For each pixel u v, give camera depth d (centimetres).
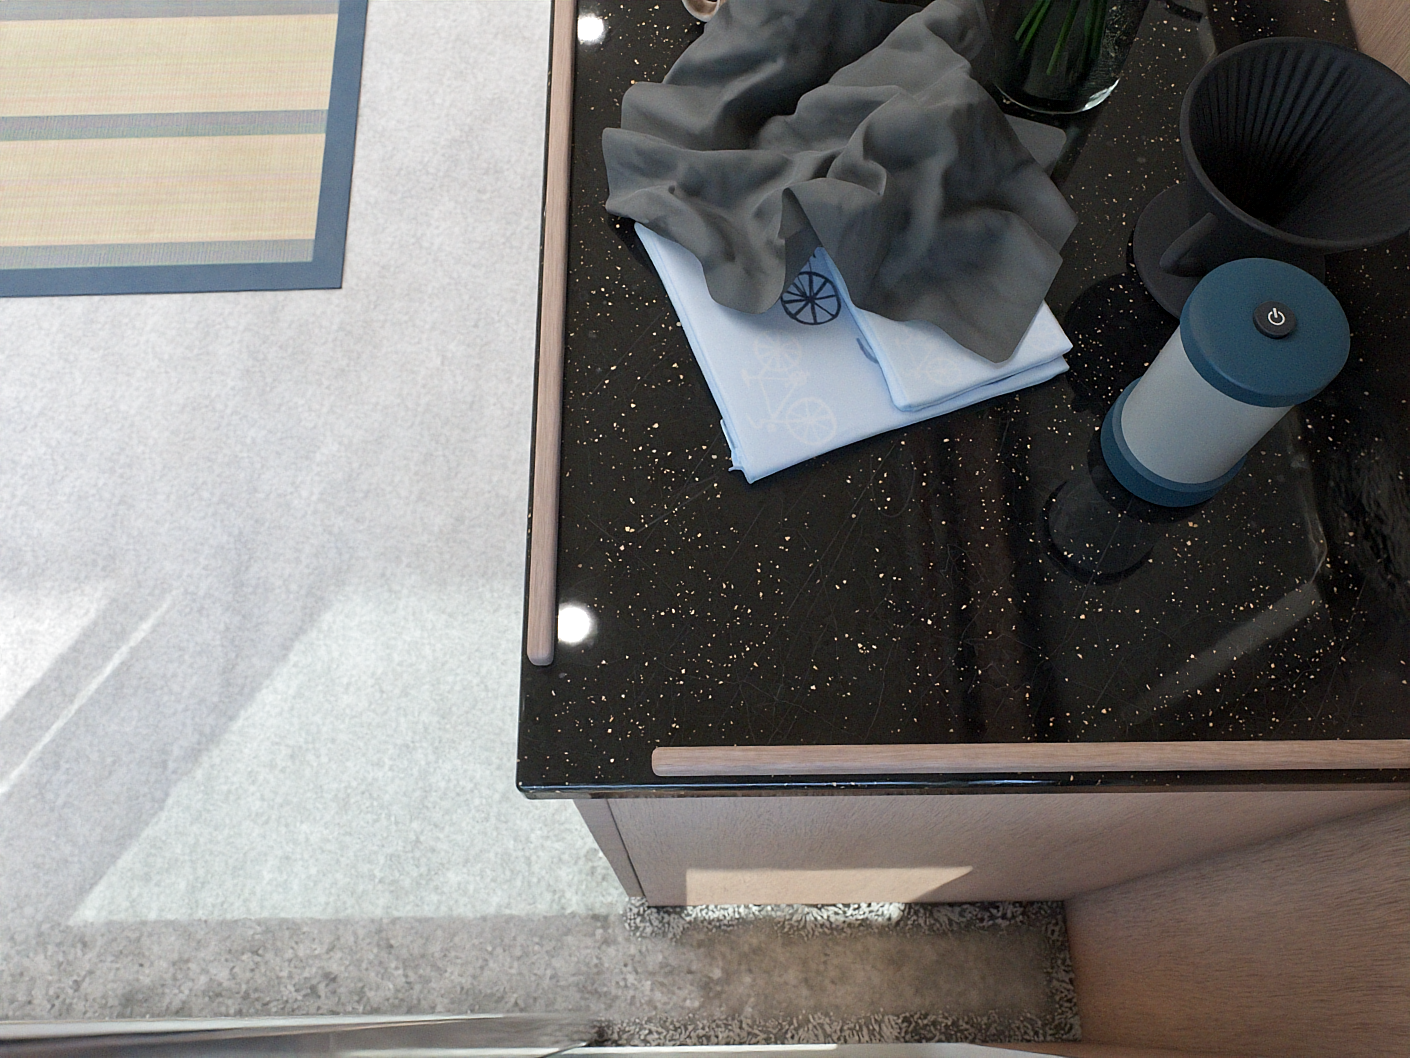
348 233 172.5
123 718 146.0
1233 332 53.1
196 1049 24.3
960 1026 134.1
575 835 141.4
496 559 154.1
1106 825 80.7
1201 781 58.9
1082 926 132.6
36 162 176.0
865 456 65.0
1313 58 62.5
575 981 135.4
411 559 154.0
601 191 71.3
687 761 57.0
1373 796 70.5
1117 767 57.6
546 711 59.7
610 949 136.8
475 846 140.8
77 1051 19.6
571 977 135.6
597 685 60.2
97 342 165.4
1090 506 64.1
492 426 161.2
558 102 71.5
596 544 63.0
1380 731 59.7
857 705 59.9
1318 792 68.9
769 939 137.3
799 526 63.5
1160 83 74.8
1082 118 73.7
